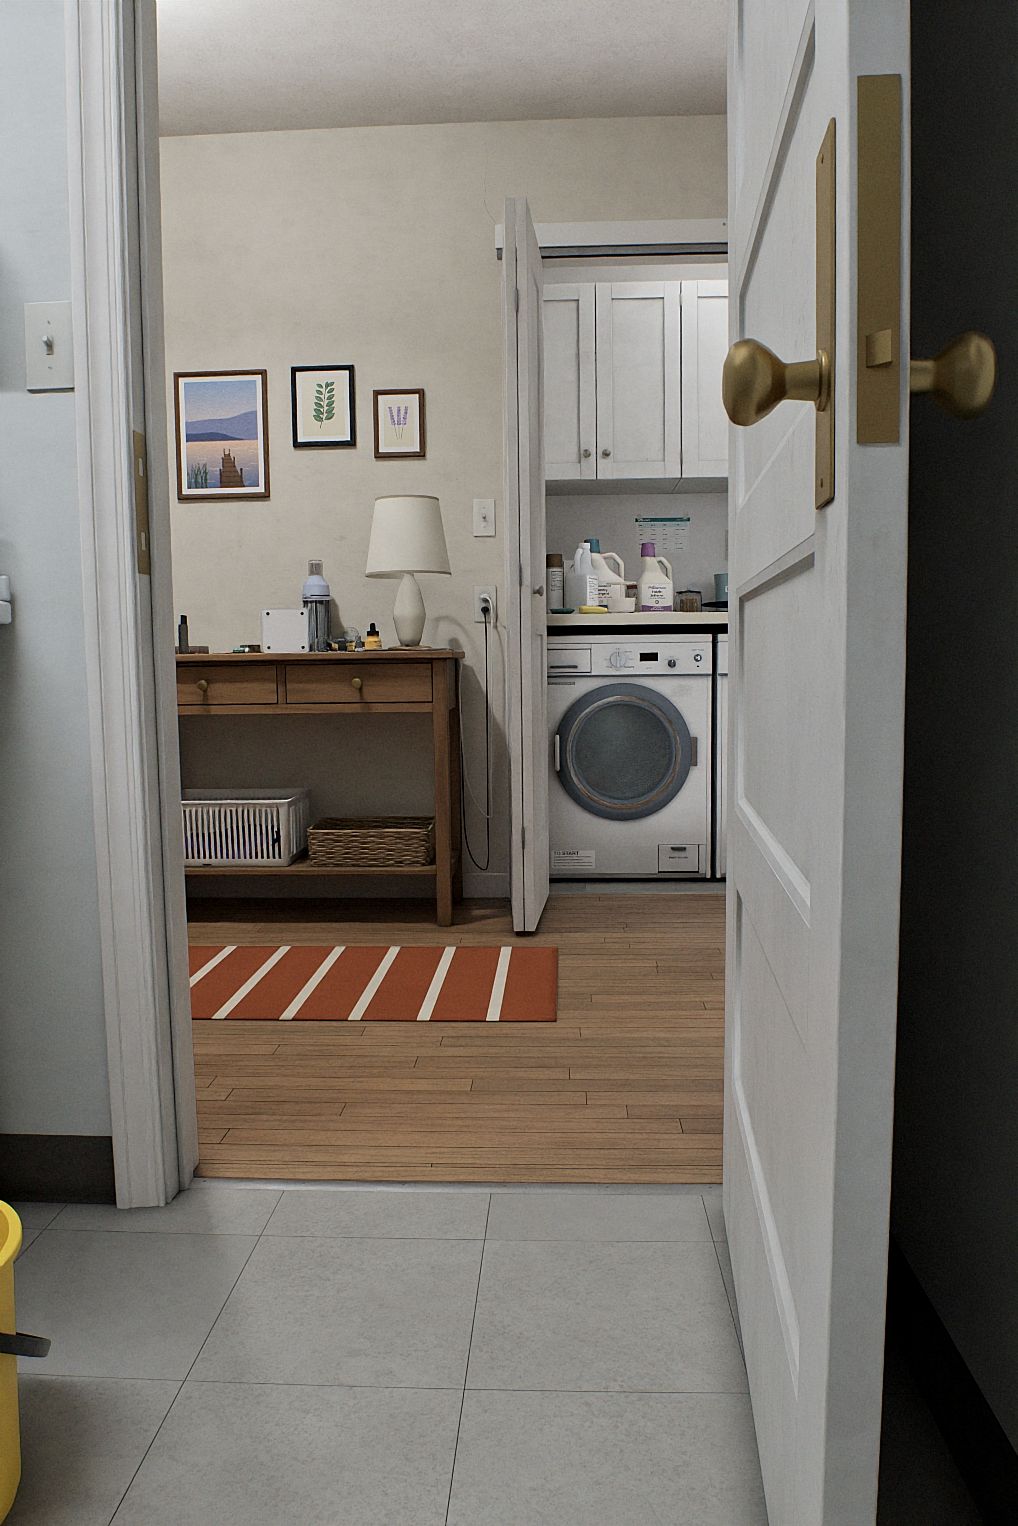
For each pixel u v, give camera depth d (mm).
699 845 3713
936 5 1046
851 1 578
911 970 1181
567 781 3680
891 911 624
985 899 969
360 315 3388
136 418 1448
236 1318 1268
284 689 3125
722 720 3667
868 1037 633
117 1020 1503
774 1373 908
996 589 938
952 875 1053
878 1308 648
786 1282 906
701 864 3719
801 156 817
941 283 1059
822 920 685
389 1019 2334
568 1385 1143
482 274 3358
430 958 2812
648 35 2842
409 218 3351
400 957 2824
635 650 3646
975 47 951
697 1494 984
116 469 1436
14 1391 972
